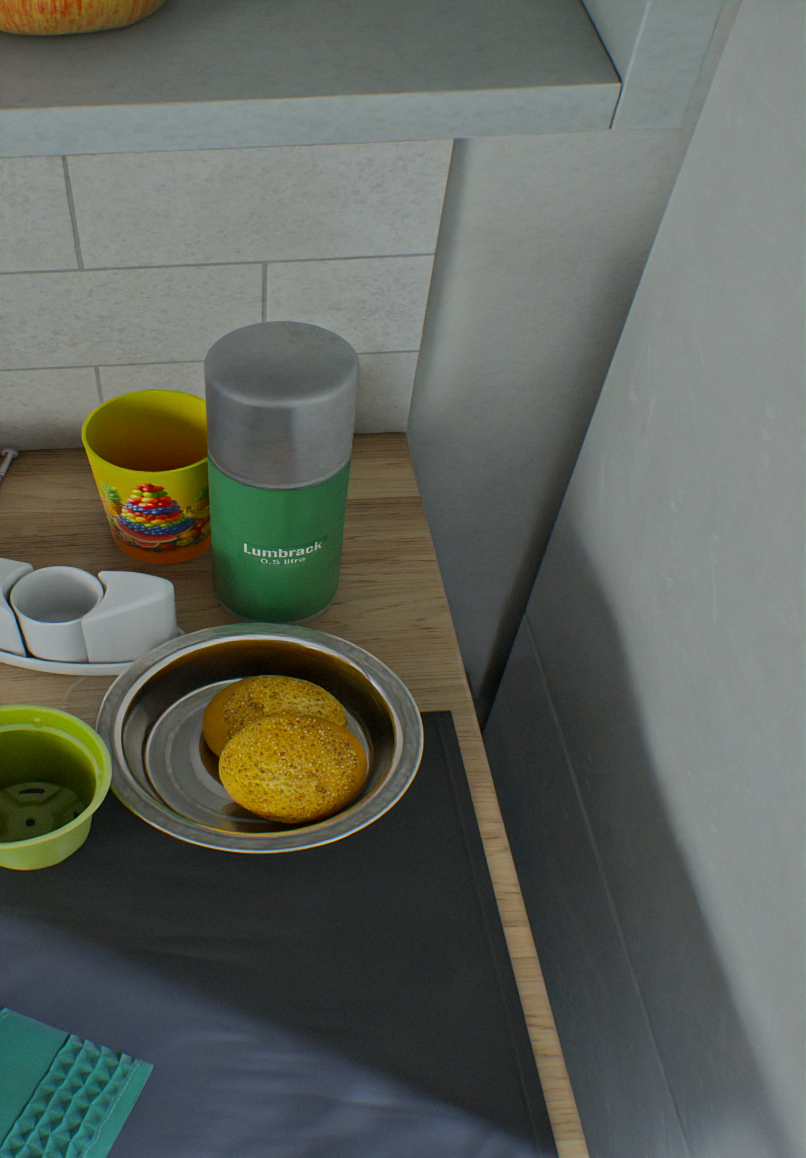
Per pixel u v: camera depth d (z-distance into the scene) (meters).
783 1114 0.739
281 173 0.795
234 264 0.856
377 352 0.938
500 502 1.123
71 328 0.898
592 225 0.859
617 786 0.962
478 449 1.057
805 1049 0.701
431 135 0.391
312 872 0.787
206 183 0.798
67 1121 0.693
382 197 0.816
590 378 0.991
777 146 0.638
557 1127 0.699
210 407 0.732
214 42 0.396
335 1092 0.709
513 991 0.742
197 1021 0.733
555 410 1.021
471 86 0.380
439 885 0.782
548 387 0.997
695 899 0.832
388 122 0.386
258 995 0.741
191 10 0.407
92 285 0.865
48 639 0.842
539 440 1.052
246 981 0.746
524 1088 0.710
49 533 0.957
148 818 0.764
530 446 1.058
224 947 0.759
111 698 0.816
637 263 0.891
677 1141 0.915
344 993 0.742
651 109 0.388
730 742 0.754
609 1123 1.071
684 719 0.820
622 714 0.936
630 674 0.911
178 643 0.842
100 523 0.963
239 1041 0.726
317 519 0.796
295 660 0.854
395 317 0.908
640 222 0.860
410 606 0.913
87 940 0.762
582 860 1.069
